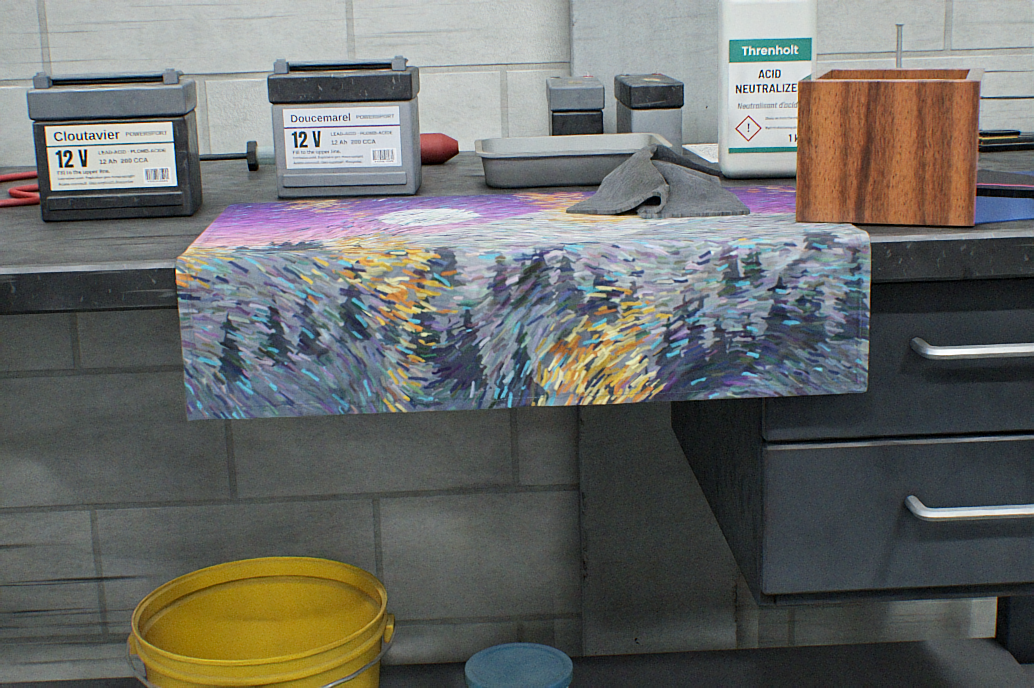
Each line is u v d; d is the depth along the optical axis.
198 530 2.137
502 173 1.587
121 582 2.150
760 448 1.373
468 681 1.597
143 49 1.976
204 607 1.758
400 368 1.262
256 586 1.784
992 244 1.265
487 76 2.004
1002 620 2.053
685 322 1.263
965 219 1.284
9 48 1.968
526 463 2.135
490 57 1.998
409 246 1.267
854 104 1.290
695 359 1.271
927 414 1.351
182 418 2.097
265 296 1.242
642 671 2.014
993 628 2.227
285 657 1.527
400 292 1.246
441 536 2.155
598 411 2.069
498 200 1.505
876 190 1.301
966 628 2.225
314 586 1.781
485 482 2.139
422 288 1.246
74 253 1.294
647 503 2.104
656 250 1.251
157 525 2.132
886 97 1.281
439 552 2.161
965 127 1.267
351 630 1.760
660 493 2.101
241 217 1.447
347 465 2.124
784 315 1.265
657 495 2.102
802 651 2.058
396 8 1.978
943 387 1.345
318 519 2.141
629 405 2.069
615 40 1.951
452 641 2.194
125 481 2.115
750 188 1.542
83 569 2.143
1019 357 1.342
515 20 1.988
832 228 1.300
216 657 1.773
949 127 1.271
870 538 1.377
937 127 1.274
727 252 1.252
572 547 2.168
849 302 1.265
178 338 2.070
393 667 2.047
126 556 2.141
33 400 2.081
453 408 1.272
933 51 2.022
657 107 1.760
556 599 2.186
